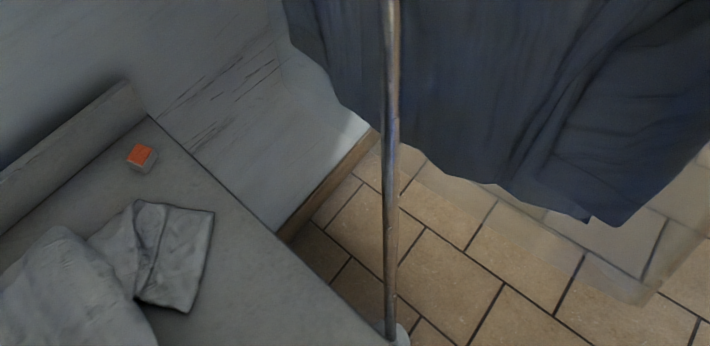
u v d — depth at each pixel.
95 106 0.649
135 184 0.627
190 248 0.533
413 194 1.354
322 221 1.361
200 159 0.929
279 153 1.131
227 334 0.464
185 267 0.519
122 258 0.504
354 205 1.373
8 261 0.586
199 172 0.617
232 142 0.981
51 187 0.642
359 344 0.431
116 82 0.717
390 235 0.746
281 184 1.196
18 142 0.640
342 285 1.219
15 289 0.479
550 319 1.062
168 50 0.765
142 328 0.417
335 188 1.418
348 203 1.382
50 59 0.628
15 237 0.610
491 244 1.206
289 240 1.332
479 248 1.205
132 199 0.610
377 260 1.244
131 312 0.428
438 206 1.311
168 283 0.508
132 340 0.408
